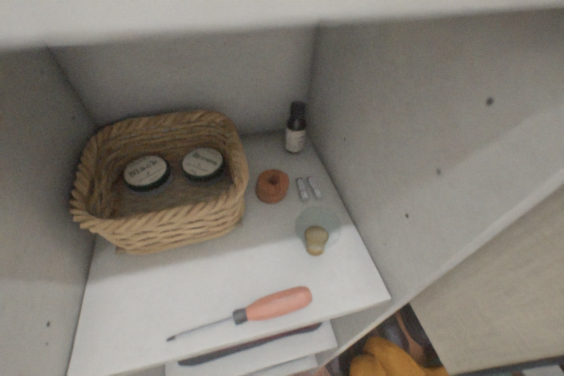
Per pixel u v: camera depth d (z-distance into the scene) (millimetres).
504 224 179
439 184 214
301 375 968
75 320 291
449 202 207
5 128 242
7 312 212
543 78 135
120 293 311
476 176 181
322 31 375
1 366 199
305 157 467
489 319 223
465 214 194
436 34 192
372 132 295
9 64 261
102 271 328
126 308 301
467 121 180
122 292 312
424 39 203
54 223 285
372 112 288
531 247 182
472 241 193
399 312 1113
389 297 312
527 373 747
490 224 177
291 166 452
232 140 360
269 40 388
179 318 294
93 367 264
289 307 282
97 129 423
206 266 334
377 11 59
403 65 230
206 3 50
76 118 366
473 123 176
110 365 265
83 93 382
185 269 331
